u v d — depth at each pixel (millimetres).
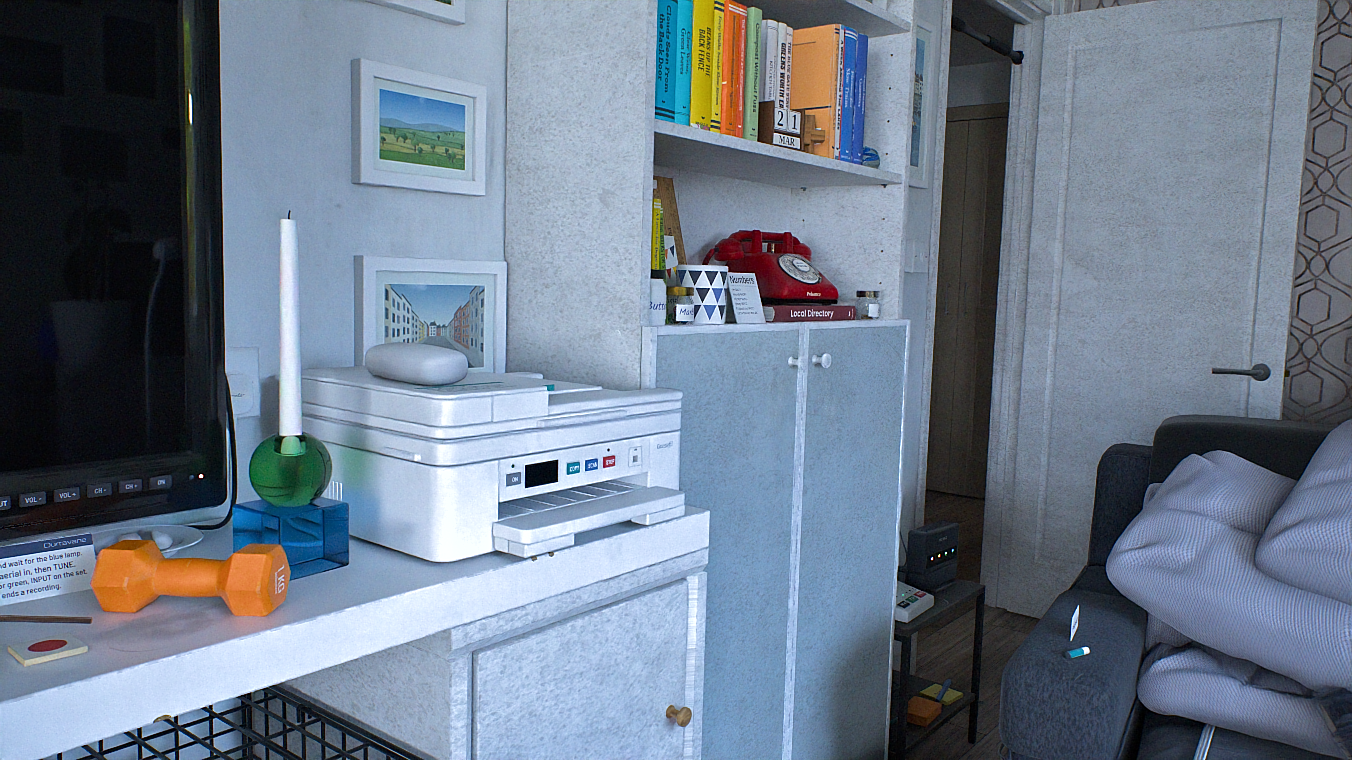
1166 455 1855
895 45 1931
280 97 1221
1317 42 2928
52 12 852
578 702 1127
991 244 5128
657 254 1492
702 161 1674
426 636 996
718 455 1495
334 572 977
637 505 1141
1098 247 3151
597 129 1382
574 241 1424
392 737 1044
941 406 5343
